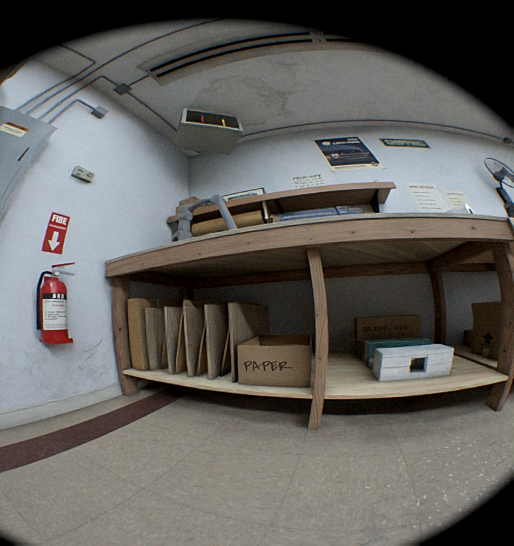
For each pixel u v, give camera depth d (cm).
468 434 22.2
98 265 95.7
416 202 92.8
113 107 77.3
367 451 36.3
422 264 93.1
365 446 39.1
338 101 72.0
